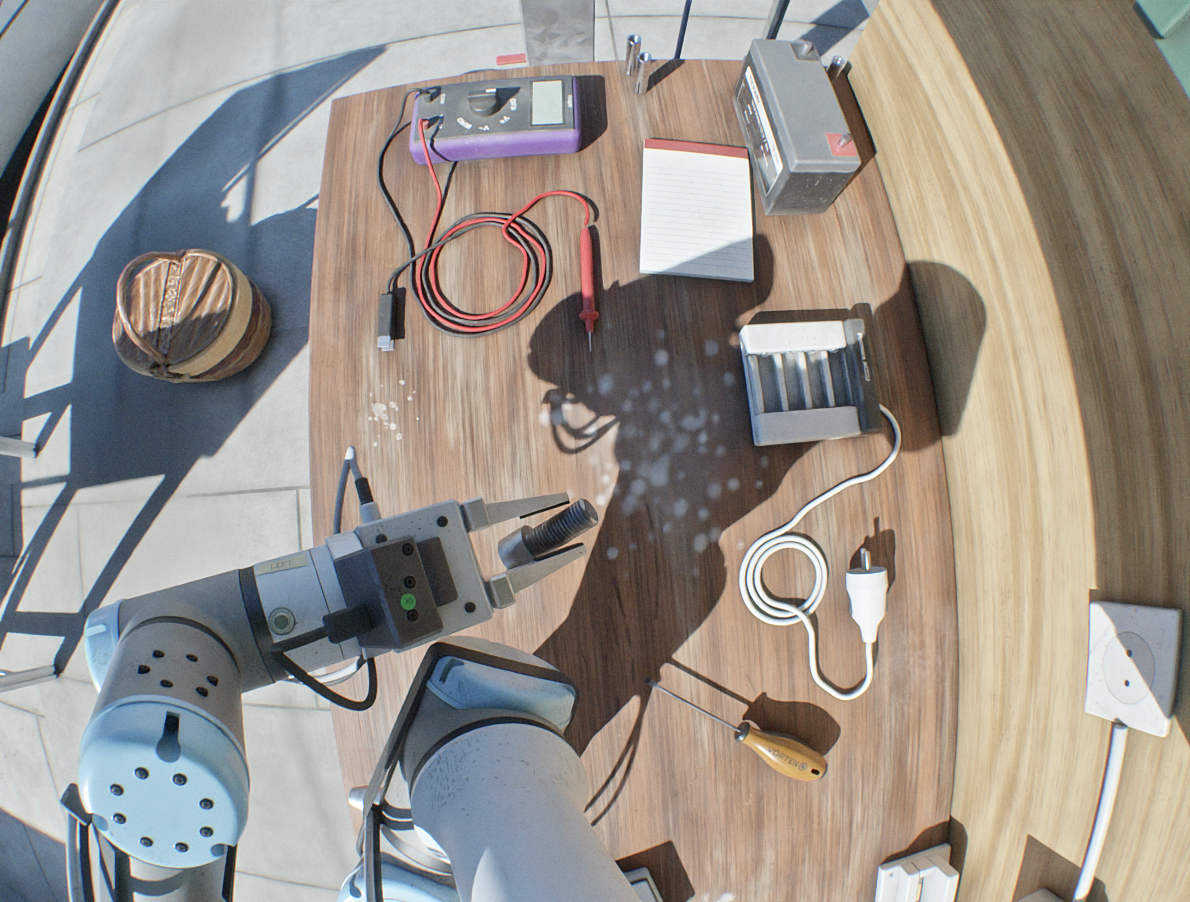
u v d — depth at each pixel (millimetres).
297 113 1529
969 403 431
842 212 505
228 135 1526
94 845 125
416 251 501
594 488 472
